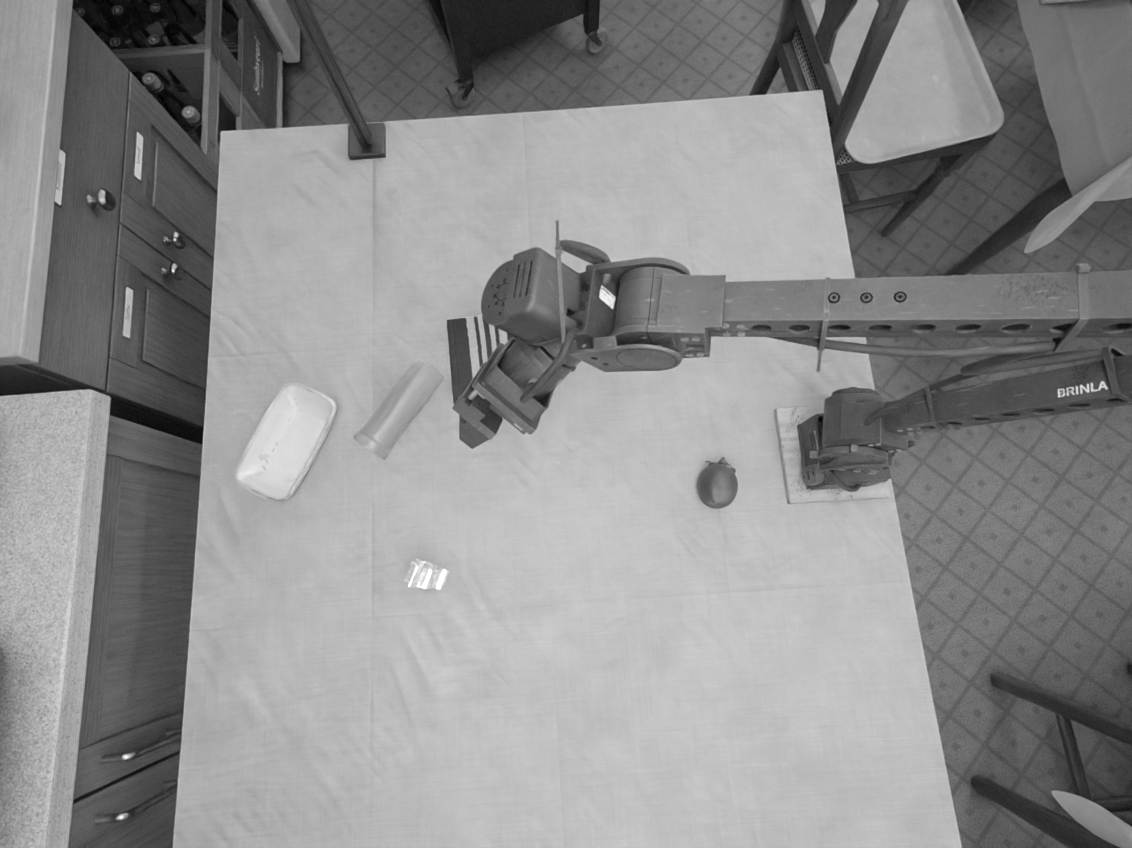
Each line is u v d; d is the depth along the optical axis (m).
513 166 1.022
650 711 0.837
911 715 0.830
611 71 1.981
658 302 0.472
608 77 1.976
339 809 0.819
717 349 0.946
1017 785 1.518
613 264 0.496
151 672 0.950
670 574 0.875
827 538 0.882
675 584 0.872
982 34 1.980
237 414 0.938
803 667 0.845
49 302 0.925
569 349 0.492
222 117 1.688
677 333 0.461
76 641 0.779
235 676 0.857
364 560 0.888
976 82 1.380
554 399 0.934
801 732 0.828
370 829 0.813
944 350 0.448
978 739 1.541
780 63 1.490
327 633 0.867
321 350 0.958
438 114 1.959
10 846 0.716
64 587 0.777
